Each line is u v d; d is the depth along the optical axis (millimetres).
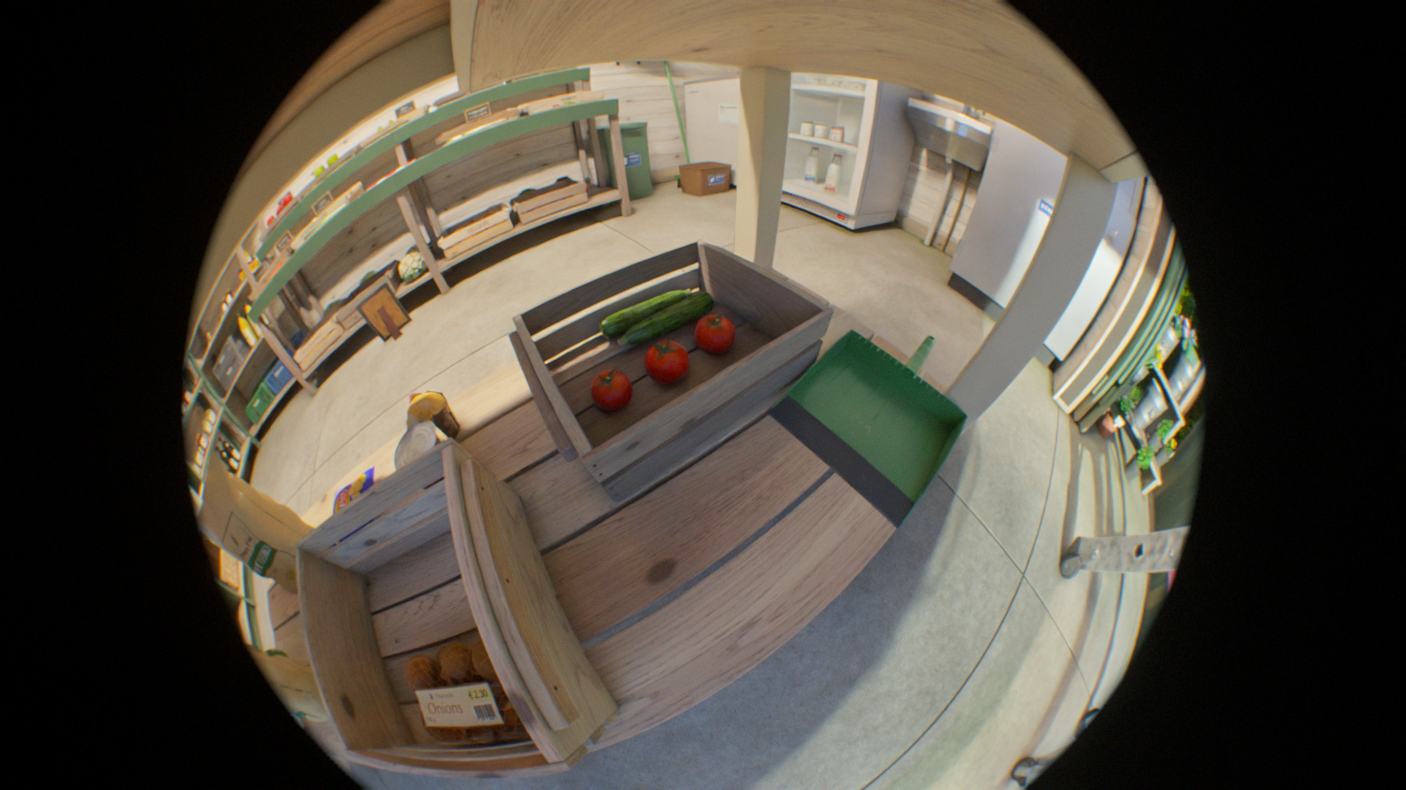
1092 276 360
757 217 548
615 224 1429
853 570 286
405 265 935
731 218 1415
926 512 491
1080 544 279
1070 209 100
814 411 418
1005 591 342
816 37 128
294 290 671
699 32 150
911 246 1317
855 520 323
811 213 1520
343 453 593
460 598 255
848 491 347
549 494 357
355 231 881
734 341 477
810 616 261
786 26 115
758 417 430
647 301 520
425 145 879
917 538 462
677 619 268
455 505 196
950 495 505
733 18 111
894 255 1206
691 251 528
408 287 987
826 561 297
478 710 136
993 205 626
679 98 1558
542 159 1441
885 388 442
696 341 477
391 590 238
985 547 417
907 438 382
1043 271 176
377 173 765
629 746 267
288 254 358
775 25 117
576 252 1230
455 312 1017
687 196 1721
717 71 1468
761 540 318
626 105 1436
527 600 212
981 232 739
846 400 429
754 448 391
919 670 301
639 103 1465
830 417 411
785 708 307
